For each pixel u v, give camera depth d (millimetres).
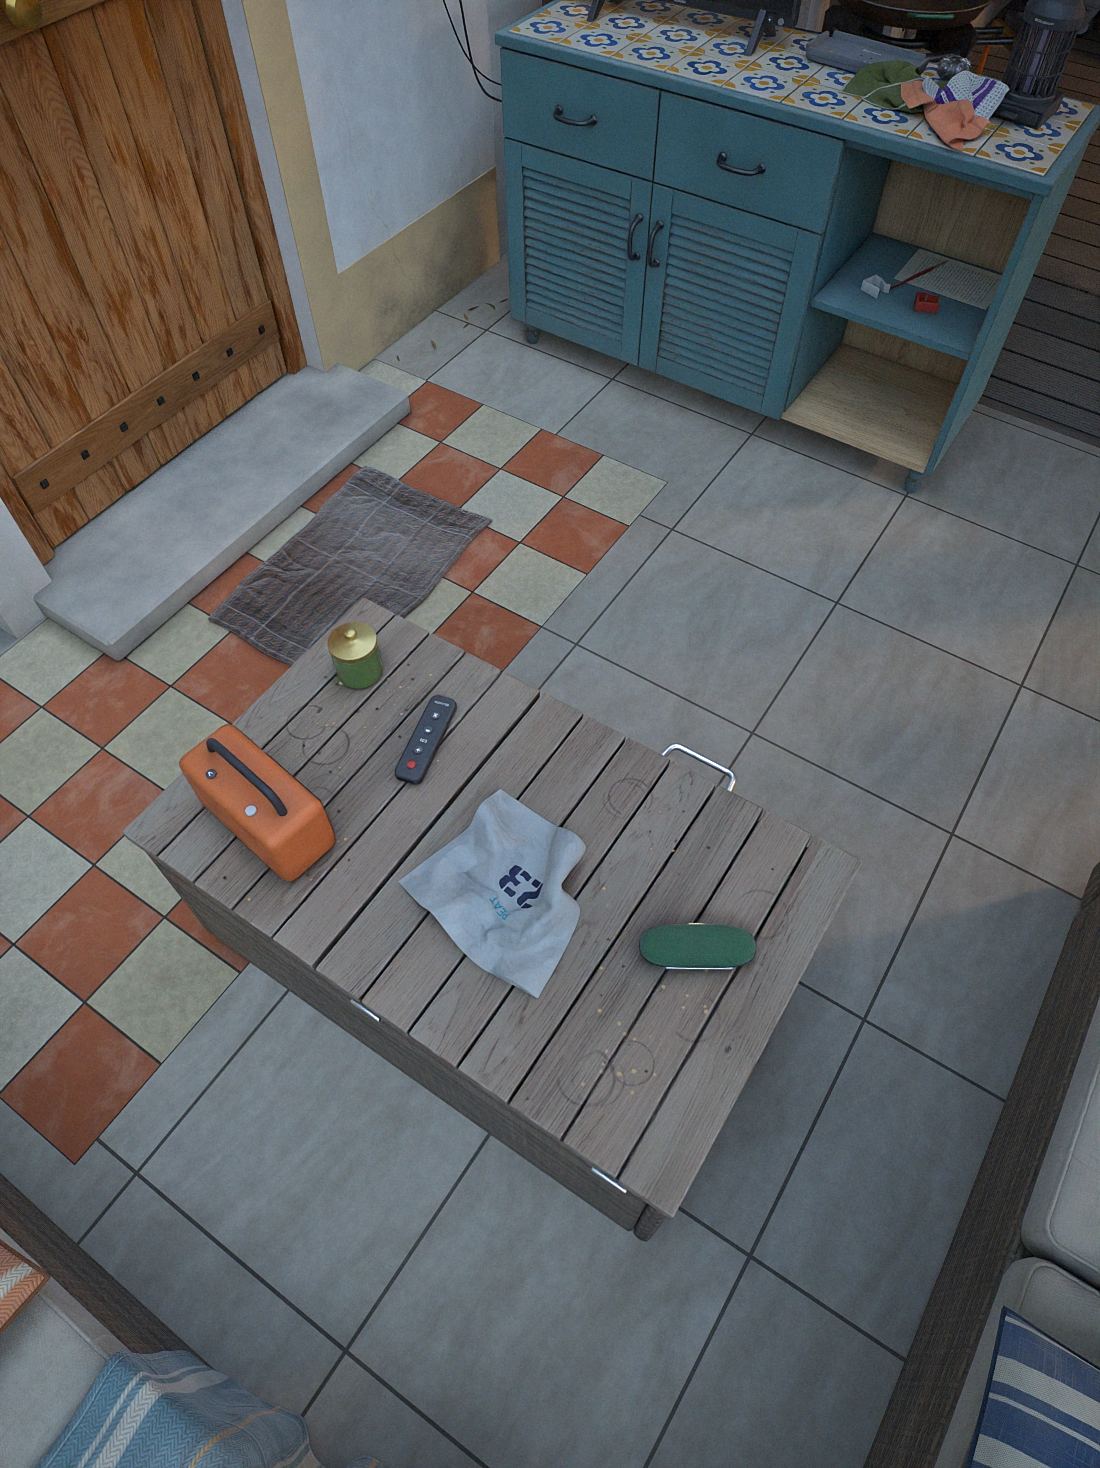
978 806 1924
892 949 1751
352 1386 1369
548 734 1516
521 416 2628
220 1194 1516
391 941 1319
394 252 2641
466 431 2591
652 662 2135
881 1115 1585
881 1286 1442
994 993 1703
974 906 1799
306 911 1345
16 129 1721
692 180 2135
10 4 1551
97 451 2197
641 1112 1190
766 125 1958
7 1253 1062
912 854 1862
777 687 2095
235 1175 1532
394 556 2314
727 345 2407
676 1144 1169
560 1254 1469
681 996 1275
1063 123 1882
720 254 2234
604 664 2131
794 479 2481
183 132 2011
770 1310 1425
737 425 2606
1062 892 1815
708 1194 1517
